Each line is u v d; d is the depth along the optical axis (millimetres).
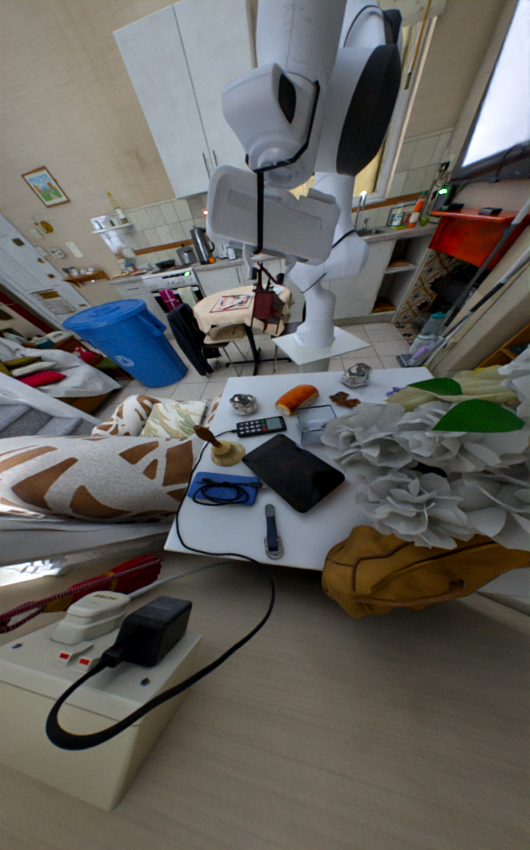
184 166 1496
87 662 139
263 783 111
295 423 468
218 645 220
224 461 408
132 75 1192
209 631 244
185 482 518
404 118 1427
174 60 1142
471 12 1078
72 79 1336
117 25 1174
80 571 407
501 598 420
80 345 2133
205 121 1315
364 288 1987
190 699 156
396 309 2186
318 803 105
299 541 306
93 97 1390
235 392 583
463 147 1214
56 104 1426
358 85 226
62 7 1142
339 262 574
